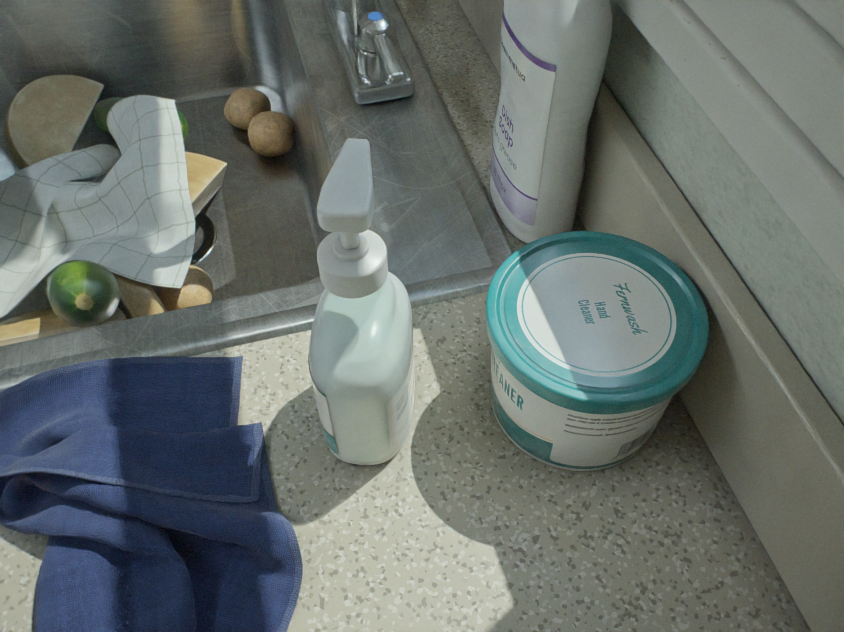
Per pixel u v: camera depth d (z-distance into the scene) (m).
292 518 0.405
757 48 0.322
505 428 0.429
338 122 0.604
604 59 0.419
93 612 0.369
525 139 0.464
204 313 0.487
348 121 0.604
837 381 0.338
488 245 0.521
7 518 0.398
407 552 0.394
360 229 0.316
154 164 0.694
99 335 0.477
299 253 0.753
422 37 0.680
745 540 0.397
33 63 0.831
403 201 0.549
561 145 0.459
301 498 0.412
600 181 0.491
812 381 0.355
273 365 0.465
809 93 0.298
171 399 0.449
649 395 0.354
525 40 0.418
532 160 0.469
